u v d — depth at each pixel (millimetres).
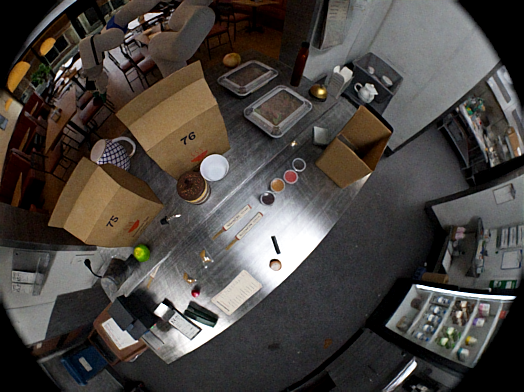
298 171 739
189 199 432
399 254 1498
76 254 363
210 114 362
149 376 976
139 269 443
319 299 1391
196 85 305
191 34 288
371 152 695
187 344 551
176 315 583
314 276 1450
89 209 257
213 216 711
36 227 188
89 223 263
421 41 492
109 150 367
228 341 1254
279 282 653
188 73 268
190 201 443
